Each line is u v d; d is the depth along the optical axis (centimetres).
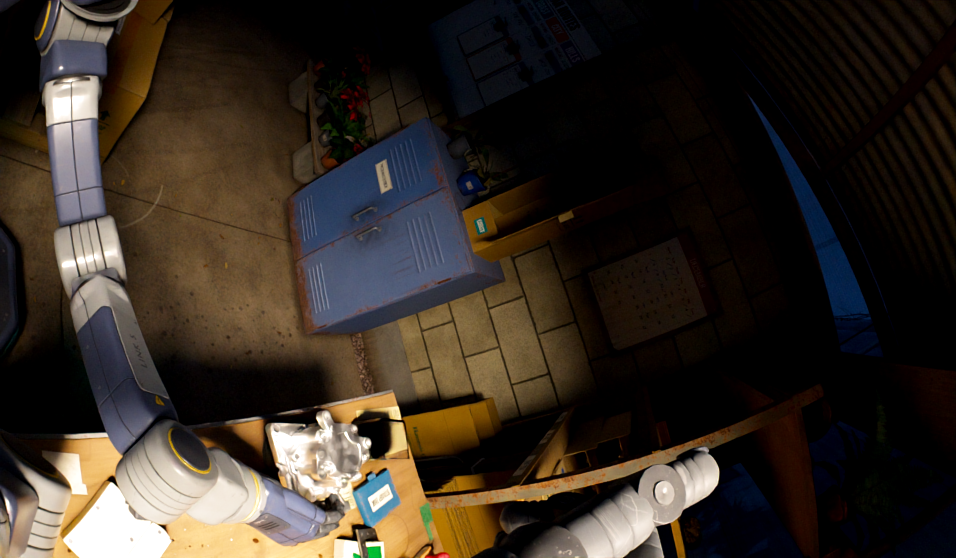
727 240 156.2
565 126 198.9
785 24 105.4
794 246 137.9
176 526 29.7
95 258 30.4
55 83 23.7
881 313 99.9
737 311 148.3
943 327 66.3
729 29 148.1
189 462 20.0
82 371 75.8
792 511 59.7
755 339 142.1
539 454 97.3
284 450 45.8
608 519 6.9
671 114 177.4
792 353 132.9
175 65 150.3
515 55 208.1
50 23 20.9
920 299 80.7
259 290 164.3
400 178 173.1
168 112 141.5
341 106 212.6
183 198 139.6
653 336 160.8
